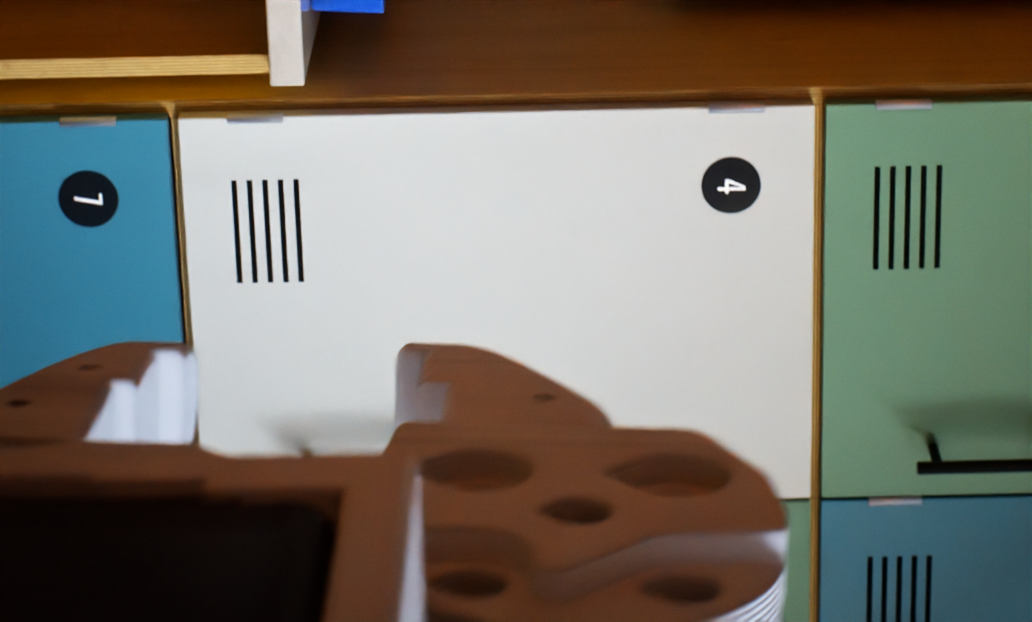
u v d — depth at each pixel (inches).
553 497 5.27
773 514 5.22
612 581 5.05
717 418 100.68
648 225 98.28
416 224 98.19
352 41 103.03
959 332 99.68
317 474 4.15
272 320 99.32
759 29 103.41
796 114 97.00
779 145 97.36
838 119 97.07
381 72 99.74
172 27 97.88
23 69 95.07
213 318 99.28
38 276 98.71
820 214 99.03
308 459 4.21
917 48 101.05
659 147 97.35
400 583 3.80
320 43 102.89
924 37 102.18
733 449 101.08
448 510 5.20
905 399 100.50
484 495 5.27
